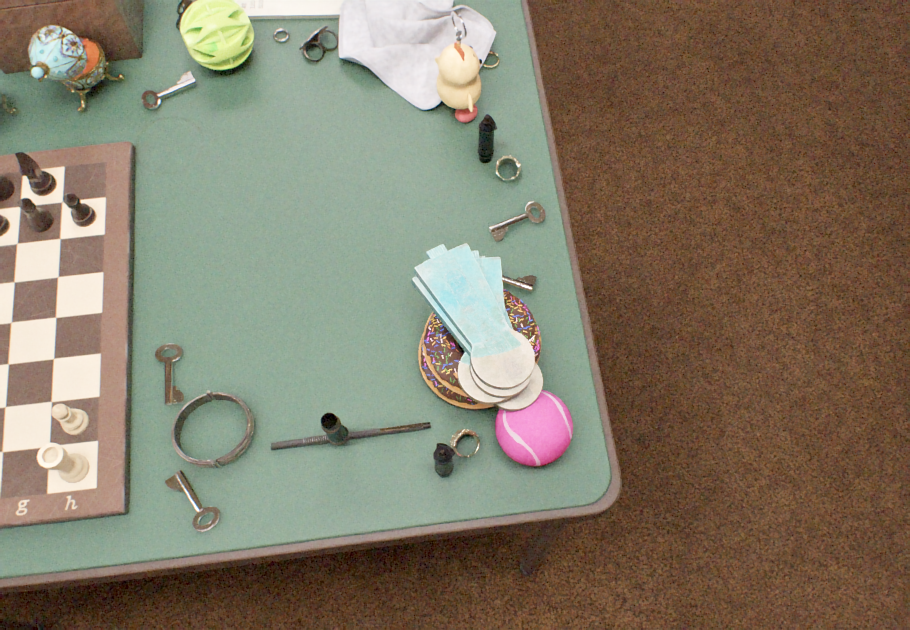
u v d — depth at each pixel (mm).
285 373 812
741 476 1492
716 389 1551
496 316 719
